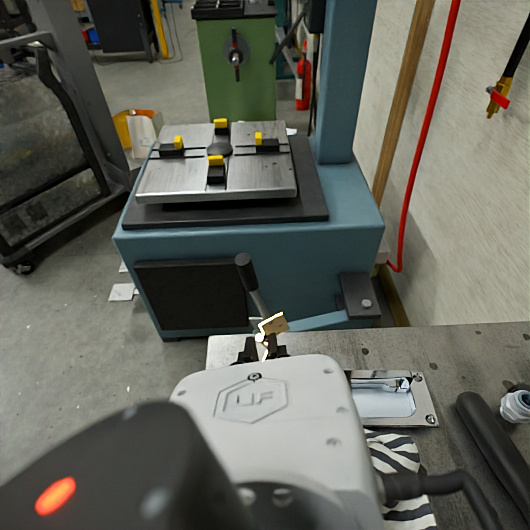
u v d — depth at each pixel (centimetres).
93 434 7.6
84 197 185.3
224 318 126.1
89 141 175.5
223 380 19.1
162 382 131.2
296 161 121.8
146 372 134.3
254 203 104.9
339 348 43.1
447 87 97.3
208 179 98.0
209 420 15.7
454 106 94.2
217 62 208.4
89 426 8.1
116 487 5.3
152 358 138.5
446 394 38.6
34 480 6.8
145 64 416.5
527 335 43.6
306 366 19.2
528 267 70.5
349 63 100.3
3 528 5.7
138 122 238.7
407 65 122.3
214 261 105.5
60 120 159.8
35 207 166.1
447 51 64.9
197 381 19.6
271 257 107.8
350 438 13.5
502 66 75.4
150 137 243.2
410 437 33.0
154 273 106.9
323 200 104.9
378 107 152.9
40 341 145.6
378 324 146.8
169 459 5.3
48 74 150.0
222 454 13.4
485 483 32.6
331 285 119.0
